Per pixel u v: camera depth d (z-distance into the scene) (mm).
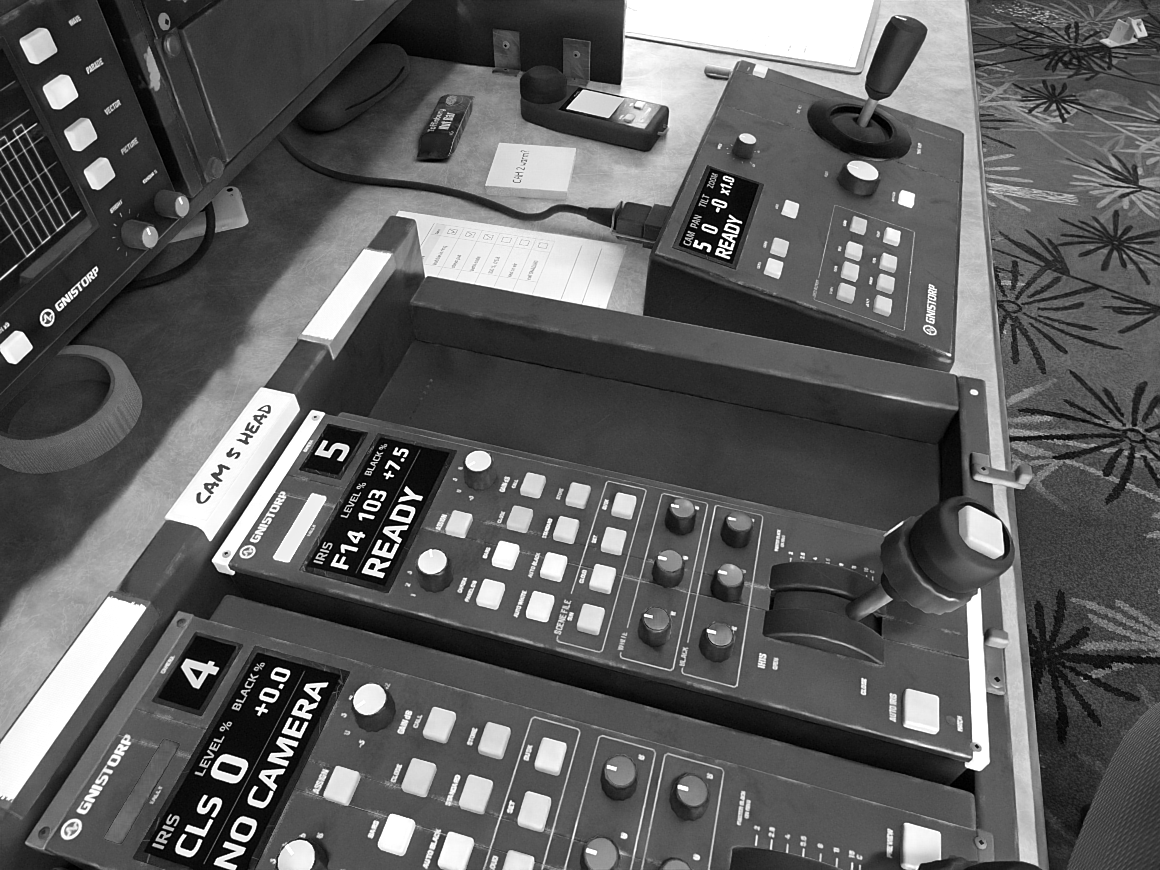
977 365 622
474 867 306
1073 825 1117
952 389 512
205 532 386
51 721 321
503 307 558
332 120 810
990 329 648
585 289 673
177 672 354
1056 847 1099
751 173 685
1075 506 1470
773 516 413
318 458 432
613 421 540
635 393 556
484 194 764
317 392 464
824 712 347
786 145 722
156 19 443
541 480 421
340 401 494
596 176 786
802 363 526
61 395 590
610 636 369
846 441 531
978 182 787
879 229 666
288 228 725
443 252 703
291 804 320
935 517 311
